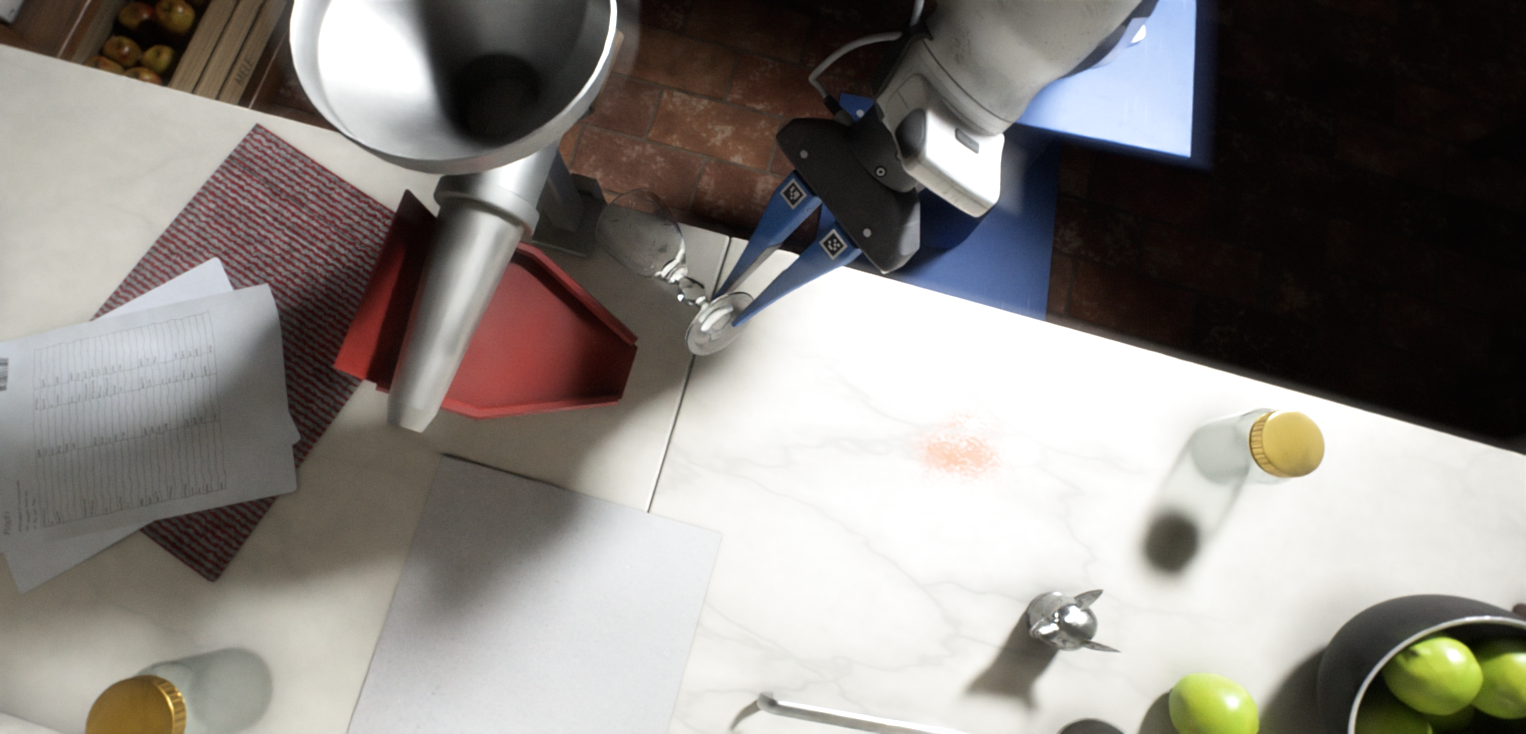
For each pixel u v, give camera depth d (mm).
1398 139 1852
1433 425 1697
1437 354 1734
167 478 717
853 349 776
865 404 765
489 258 547
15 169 783
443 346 532
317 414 738
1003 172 1334
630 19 1836
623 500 736
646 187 1744
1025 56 446
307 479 728
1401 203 1815
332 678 690
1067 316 1720
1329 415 781
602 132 1769
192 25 1558
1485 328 1753
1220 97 1855
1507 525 763
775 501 741
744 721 697
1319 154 1834
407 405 523
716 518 736
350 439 738
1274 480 707
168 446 724
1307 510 759
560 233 778
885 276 1707
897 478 750
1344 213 1802
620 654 703
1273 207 1798
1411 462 774
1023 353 782
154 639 690
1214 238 1775
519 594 711
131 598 697
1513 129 1745
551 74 519
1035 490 753
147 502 712
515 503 729
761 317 780
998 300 1706
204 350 745
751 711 699
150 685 568
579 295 620
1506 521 764
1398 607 646
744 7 1856
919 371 774
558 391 616
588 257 782
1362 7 1933
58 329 741
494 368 602
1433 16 1938
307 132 804
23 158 786
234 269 765
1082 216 1771
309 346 752
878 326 783
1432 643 608
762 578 725
